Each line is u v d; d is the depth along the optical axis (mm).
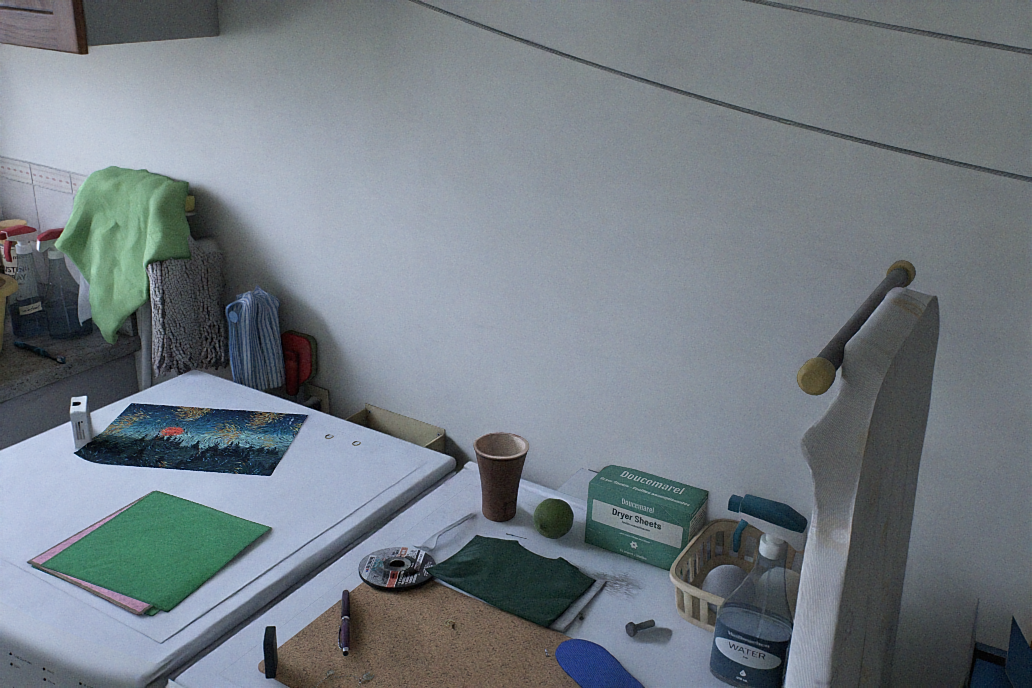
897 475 1232
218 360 2125
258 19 1893
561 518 1542
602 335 1710
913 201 1377
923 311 1158
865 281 1446
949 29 1288
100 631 1318
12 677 1326
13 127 2403
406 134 1795
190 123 2078
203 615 1357
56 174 2359
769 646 1227
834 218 1441
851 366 1019
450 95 1720
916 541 1529
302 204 1983
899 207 1389
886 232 1408
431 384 1953
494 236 1764
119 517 1559
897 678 1619
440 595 1419
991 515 1456
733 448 1645
